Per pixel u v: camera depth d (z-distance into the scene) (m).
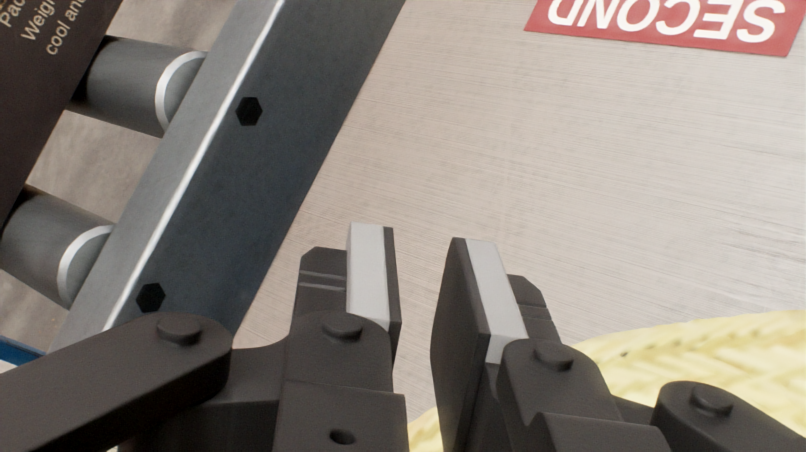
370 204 0.374
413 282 0.344
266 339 0.377
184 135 0.495
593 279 0.300
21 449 0.090
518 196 0.331
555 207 0.320
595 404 0.116
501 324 0.134
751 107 0.291
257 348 0.124
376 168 0.380
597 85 0.330
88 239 0.498
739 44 0.303
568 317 0.300
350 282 0.139
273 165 0.511
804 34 0.291
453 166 0.355
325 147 0.530
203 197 0.487
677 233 0.289
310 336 0.119
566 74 0.341
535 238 0.320
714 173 0.290
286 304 0.379
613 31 0.335
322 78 0.520
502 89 0.356
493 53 0.367
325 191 0.393
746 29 0.303
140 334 0.112
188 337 0.111
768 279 0.266
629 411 0.126
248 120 0.495
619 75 0.326
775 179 0.277
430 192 0.357
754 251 0.272
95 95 0.560
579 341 0.294
